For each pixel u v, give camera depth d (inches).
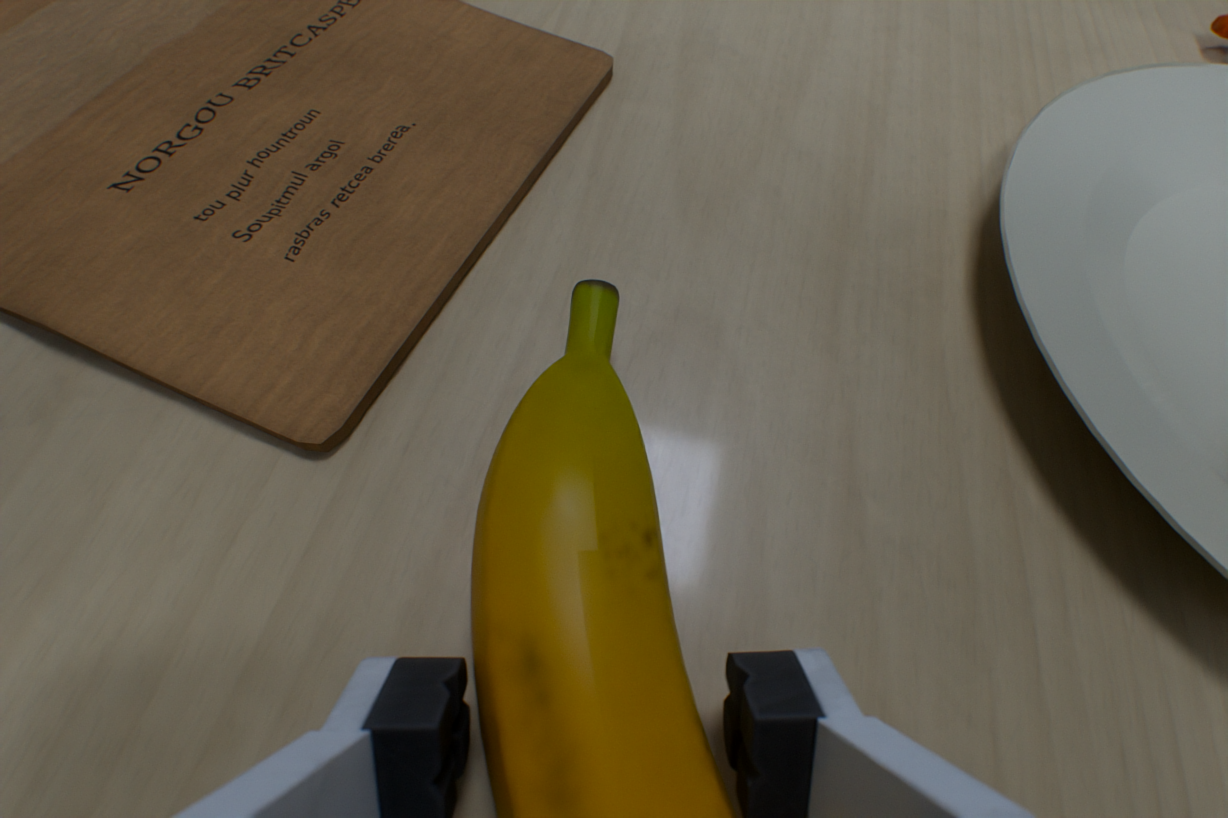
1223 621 4.81
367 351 5.35
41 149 6.26
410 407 5.32
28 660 4.22
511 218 6.43
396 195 6.24
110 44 7.02
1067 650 4.64
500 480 3.85
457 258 5.89
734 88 7.69
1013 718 4.39
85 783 3.90
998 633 4.68
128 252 5.60
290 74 6.94
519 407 4.25
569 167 6.84
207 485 4.89
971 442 5.46
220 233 5.83
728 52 8.05
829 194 6.87
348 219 6.05
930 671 4.52
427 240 5.98
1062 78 8.25
